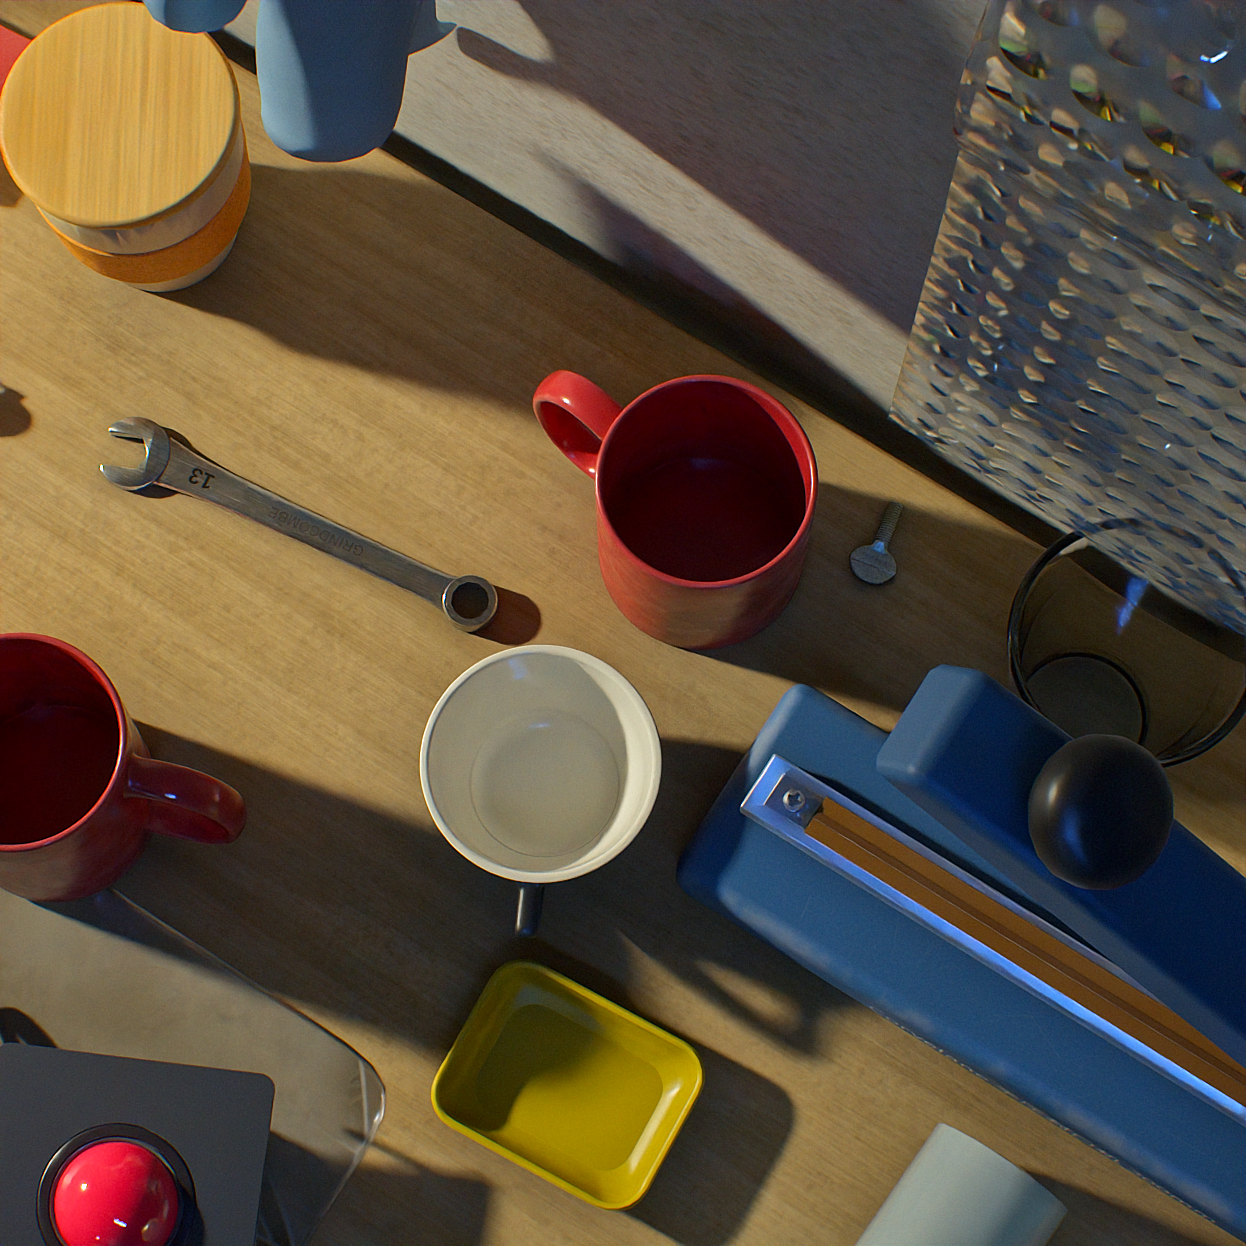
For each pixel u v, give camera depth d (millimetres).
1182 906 829
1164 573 521
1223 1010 839
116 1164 1009
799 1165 1060
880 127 906
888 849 1033
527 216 1194
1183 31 350
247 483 1117
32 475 1124
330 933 1081
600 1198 1043
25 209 1150
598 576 1113
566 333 1136
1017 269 436
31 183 1033
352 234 1147
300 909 1083
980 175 412
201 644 1107
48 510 1120
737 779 1055
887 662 1104
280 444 1126
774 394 1130
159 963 1079
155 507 1120
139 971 1078
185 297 1141
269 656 1106
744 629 1085
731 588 1014
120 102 1041
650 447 1089
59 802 1087
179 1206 1016
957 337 476
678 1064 1061
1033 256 427
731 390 1036
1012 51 368
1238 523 476
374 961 1078
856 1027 1072
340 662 1106
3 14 1171
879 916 1041
